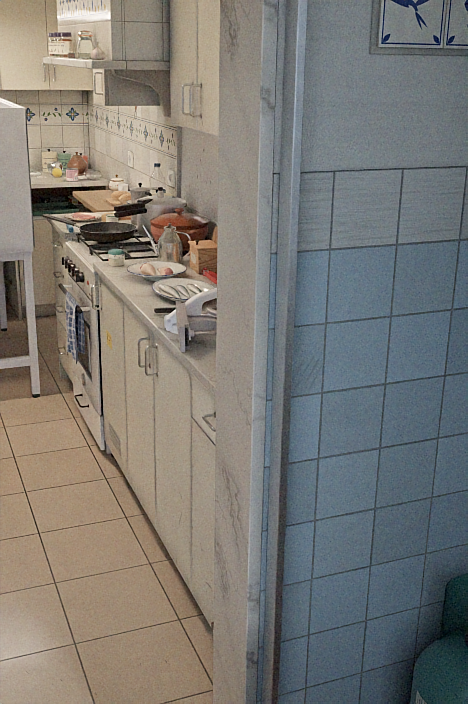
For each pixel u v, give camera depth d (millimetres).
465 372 1864
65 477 3567
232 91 1600
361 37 1530
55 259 4349
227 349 1779
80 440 3906
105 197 4874
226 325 1769
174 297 2840
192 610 2736
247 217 1598
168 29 3027
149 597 2797
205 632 2634
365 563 1932
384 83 1576
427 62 1596
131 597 2795
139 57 3021
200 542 2493
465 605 1974
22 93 5710
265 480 1754
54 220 4197
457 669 1849
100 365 3561
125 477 3577
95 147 5817
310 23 1487
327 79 1532
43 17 5300
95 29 3163
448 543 2011
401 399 1820
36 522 3226
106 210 4499
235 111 1597
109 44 2994
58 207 5811
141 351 2900
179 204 3816
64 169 5859
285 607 1885
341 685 2028
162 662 2501
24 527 3190
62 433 3974
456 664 1858
